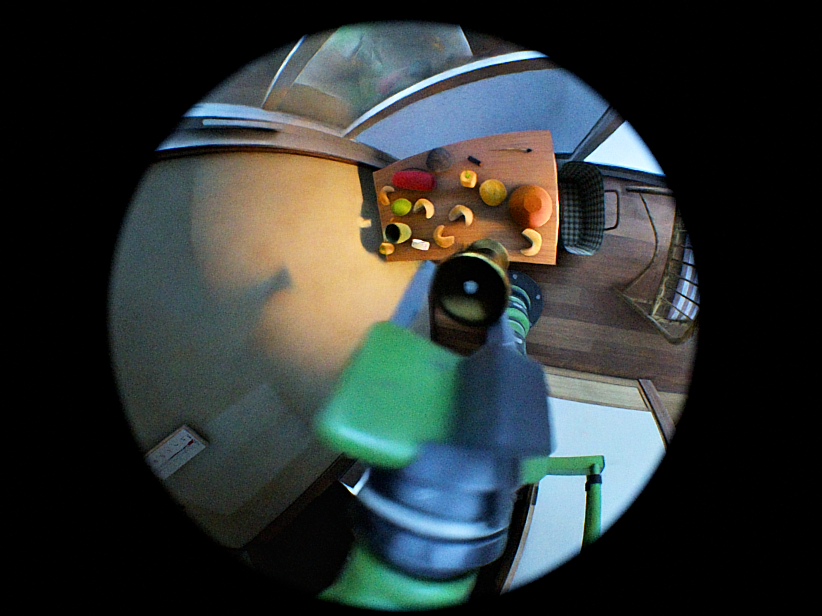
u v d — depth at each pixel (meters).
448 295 0.158
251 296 0.323
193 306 0.205
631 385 0.478
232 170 0.198
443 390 0.055
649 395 0.338
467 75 0.134
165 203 0.102
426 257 0.563
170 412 0.138
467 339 1.215
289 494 0.381
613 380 0.583
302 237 0.411
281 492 0.355
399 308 0.089
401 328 0.066
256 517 0.237
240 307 0.302
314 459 0.504
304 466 0.461
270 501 0.307
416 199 0.478
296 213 0.376
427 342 0.066
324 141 0.342
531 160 0.251
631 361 0.496
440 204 0.448
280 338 0.403
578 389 0.672
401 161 0.430
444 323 1.270
